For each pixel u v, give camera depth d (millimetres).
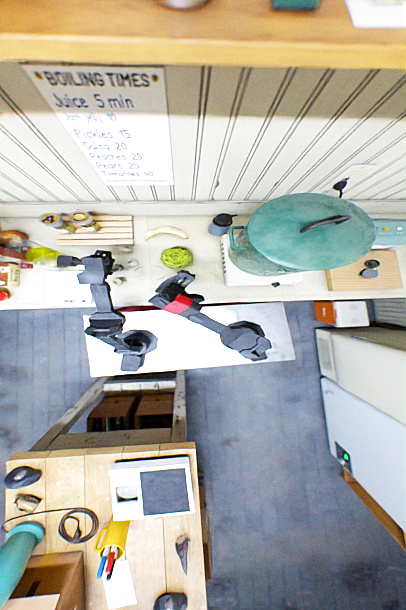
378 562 1451
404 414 922
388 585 1438
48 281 667
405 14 174
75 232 687
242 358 837
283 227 386
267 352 845
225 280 672
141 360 801
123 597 645
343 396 1319
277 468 1489
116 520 627
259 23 167
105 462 686
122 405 1160
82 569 640
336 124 358
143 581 654
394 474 1017
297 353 1586
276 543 1436
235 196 615
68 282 669
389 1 174
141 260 706
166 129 357
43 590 568
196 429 1494
